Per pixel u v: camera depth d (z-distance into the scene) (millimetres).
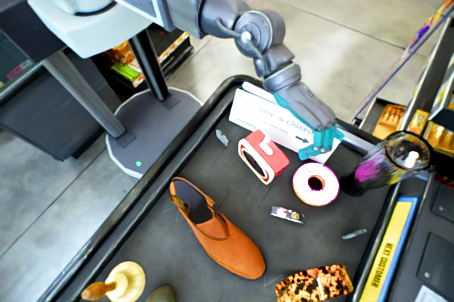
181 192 556
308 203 552
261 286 496
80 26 595
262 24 341
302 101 376
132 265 509
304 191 544
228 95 704
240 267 467
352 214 554
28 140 1201
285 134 609
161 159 595
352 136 617
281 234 538
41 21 694
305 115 369
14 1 625
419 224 541
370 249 507
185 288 498
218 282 501
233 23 367
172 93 1456
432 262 502
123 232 523
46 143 1295
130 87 1594
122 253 528
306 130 575
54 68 843
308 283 399
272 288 495
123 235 521
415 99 718
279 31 365
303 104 374
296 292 398
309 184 586
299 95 376
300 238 534
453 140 642
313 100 380
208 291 495
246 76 700
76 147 1488
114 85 1752
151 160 1280
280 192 579
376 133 1228
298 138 597
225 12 365
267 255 521
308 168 567
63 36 629
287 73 366
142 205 573
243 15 353
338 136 436
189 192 556
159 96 1395
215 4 369
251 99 597
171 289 454
